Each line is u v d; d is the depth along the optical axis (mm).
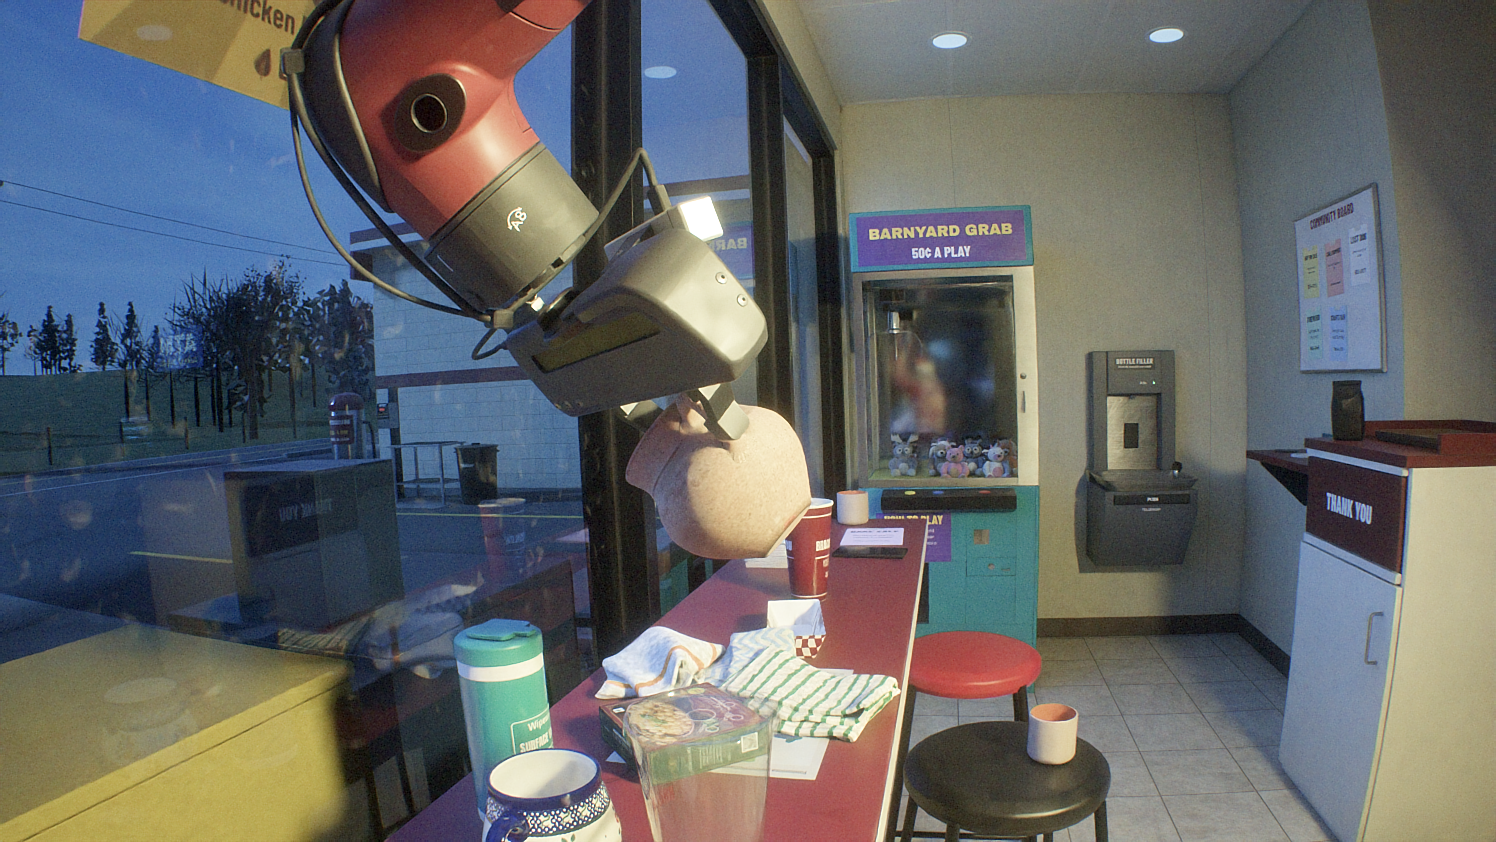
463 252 388
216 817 598
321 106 337
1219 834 1914
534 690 626
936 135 3693
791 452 501
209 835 586
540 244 389
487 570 1265
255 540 945
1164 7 2540
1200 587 3594
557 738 806
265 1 549
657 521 7768
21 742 522
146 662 762
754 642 1000
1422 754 1578
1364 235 2214
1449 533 1532
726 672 939
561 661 1304
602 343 436
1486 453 1494
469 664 605
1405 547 1572
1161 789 2213
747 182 9540
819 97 3116
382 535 1039
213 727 612
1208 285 3466
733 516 481
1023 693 1645
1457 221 1959
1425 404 2042
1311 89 2473
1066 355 3654
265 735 673
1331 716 1872
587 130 1236
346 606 959
